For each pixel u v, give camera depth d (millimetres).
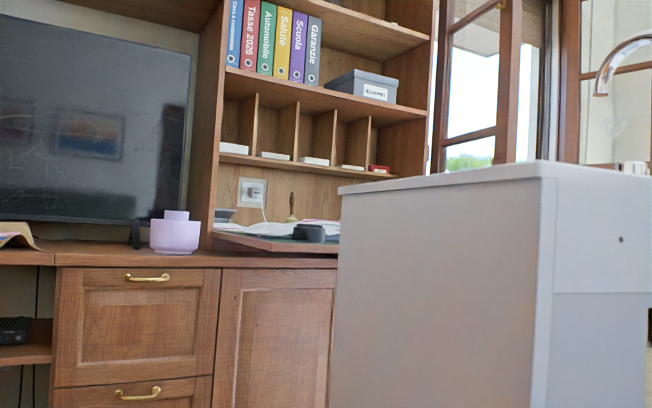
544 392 381
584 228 400
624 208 419
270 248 930
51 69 1247
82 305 1063
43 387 1444
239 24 1491
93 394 1068
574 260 395
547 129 2902
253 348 1260
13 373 1405
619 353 413
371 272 673
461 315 471
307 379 1339
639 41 610
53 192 1247
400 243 599
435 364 507
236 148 1545
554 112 2880
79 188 1279
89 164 1291
